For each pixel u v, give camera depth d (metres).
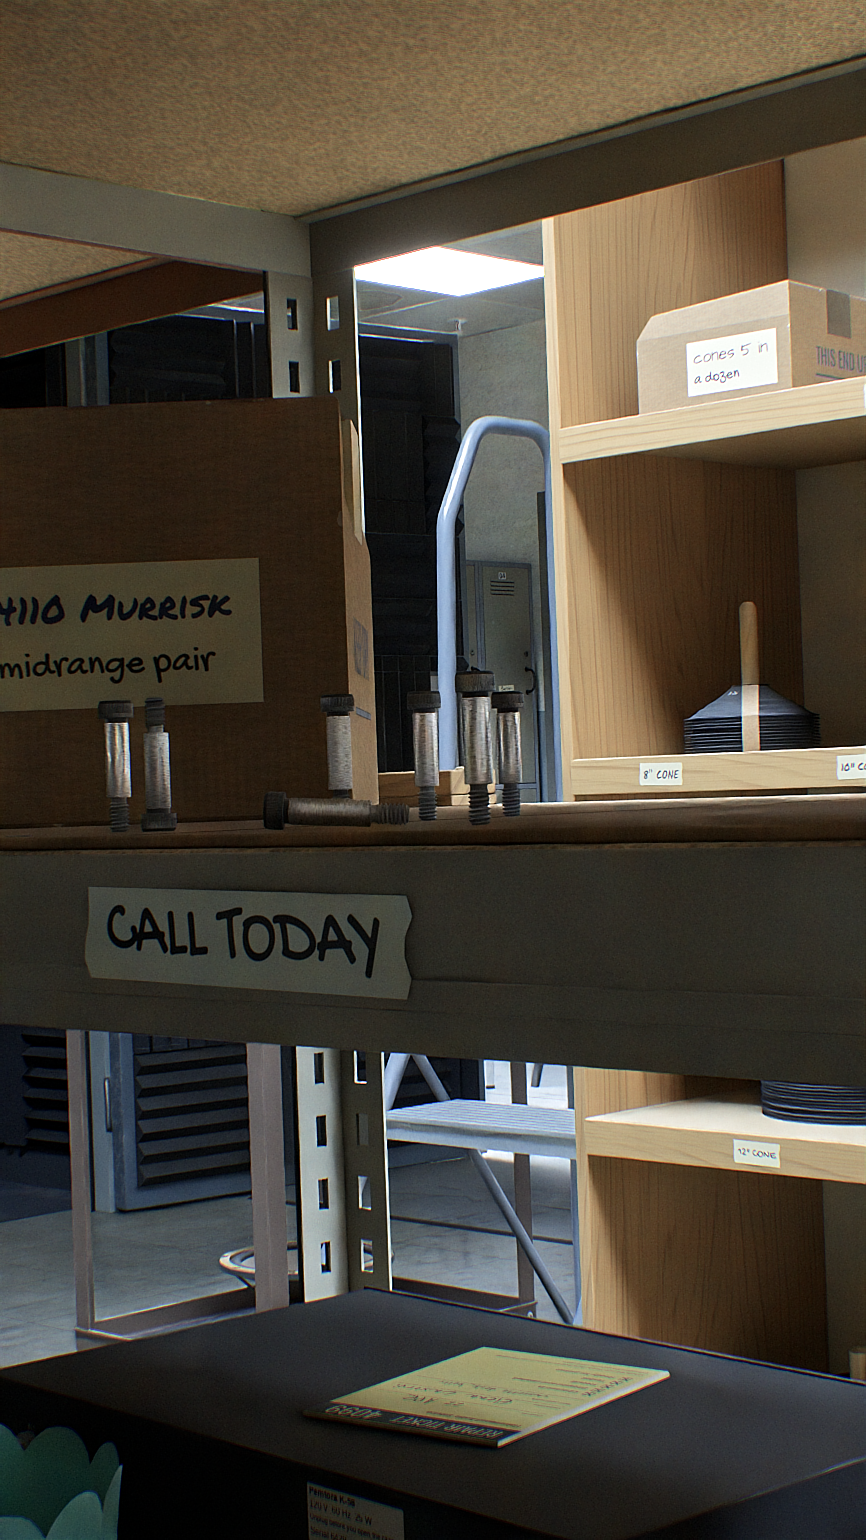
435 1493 0.977
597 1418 1.083
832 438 2.763
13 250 1.548
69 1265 4.918
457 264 8.494
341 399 1.480
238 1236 5.172
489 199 1.387
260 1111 3.247
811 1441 1.033
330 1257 1.481
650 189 1.304
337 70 1.187
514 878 0.587
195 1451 1.083
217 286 1.556
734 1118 2.680
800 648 3.042
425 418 6.062
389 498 5.969
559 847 0.581
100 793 0.986
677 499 2.880
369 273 8.589
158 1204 5.527
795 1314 2.991
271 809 0.710
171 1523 1.098
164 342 5.583
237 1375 1.187
